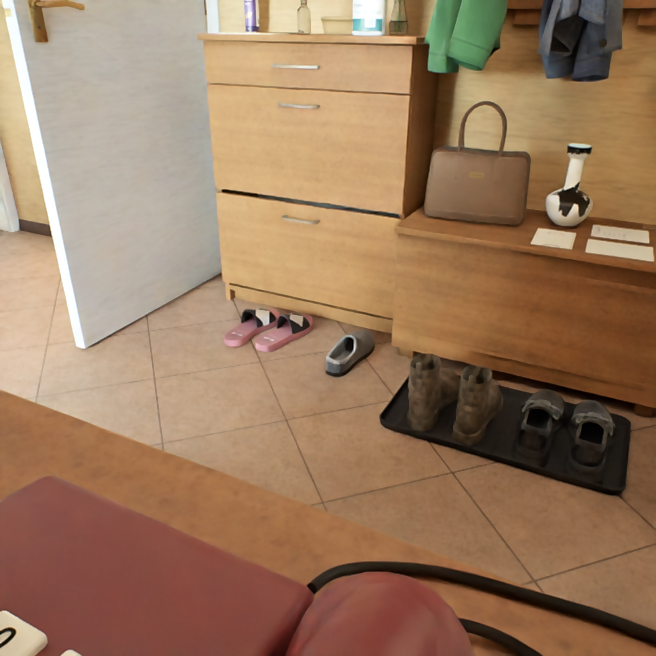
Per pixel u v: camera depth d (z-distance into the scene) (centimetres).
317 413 166.8
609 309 158.0
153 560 17.9
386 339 206.4
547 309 165.6
